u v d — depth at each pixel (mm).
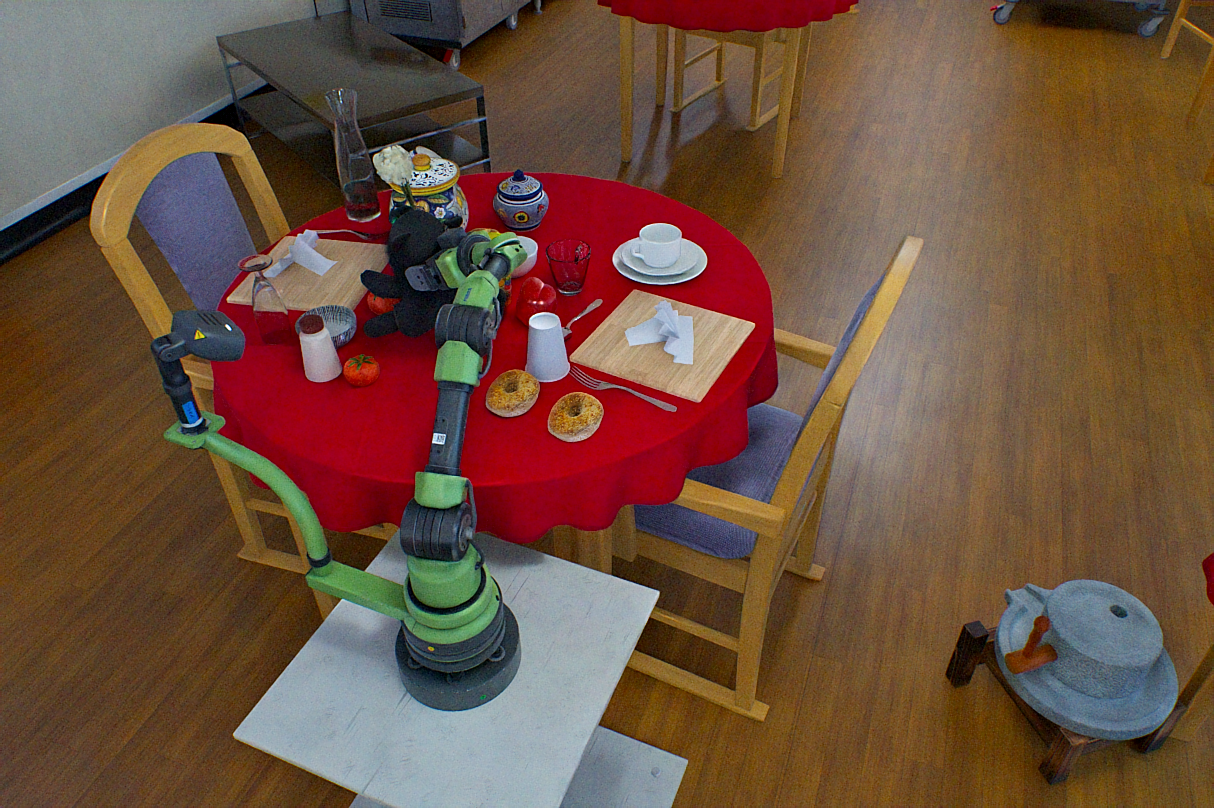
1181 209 3572
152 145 1788
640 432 1448
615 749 1830
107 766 1830
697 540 1665
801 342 1863
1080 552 2233
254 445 1490
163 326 1803
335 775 1208
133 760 1839
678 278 1788
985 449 2521
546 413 1488
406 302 1503
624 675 1977
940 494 2389
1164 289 3134
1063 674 1730
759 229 3491
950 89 4565
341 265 1832
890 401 2686
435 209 1805
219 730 1887
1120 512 2334
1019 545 2252
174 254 1834
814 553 2237
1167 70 4722
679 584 2167
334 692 1304
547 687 1306
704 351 1595
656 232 1837
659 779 1781
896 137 4129
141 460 2522
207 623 2096
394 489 1385
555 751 1230
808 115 4336
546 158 4000
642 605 1416
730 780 1792
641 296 1733
